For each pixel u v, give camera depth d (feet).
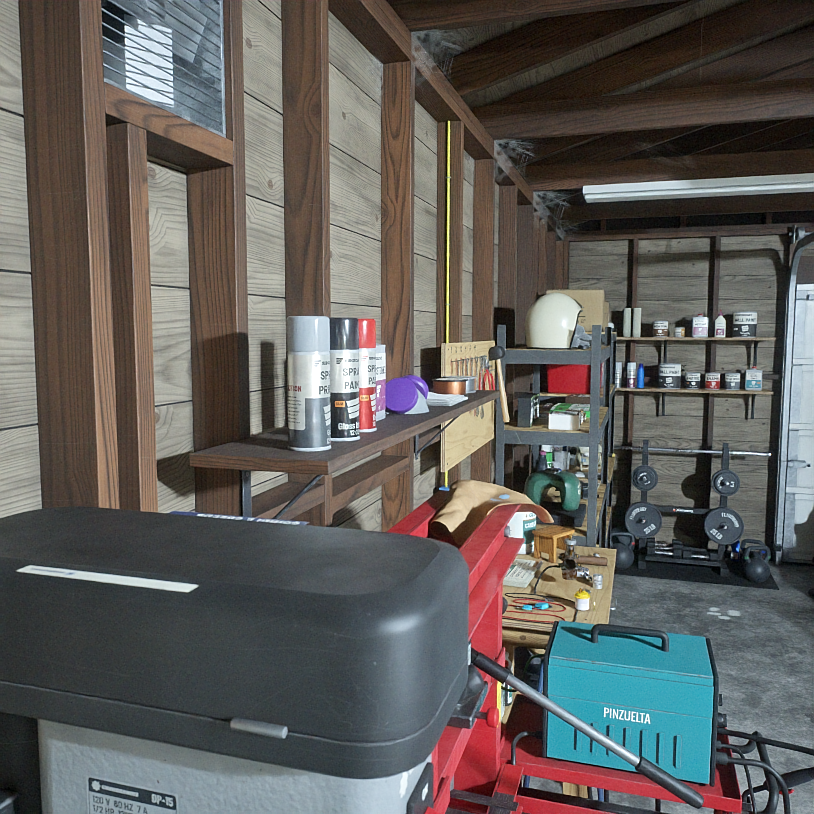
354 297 6.391
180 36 3.685
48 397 3.031
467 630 2.019
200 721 1.715
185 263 4.016
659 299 19.783
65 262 2.945
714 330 19.177
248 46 4.577
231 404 4.041
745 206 16.781
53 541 2.070
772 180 12.806
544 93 10.474
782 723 11.275
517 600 8.567
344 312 6.186
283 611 1.639
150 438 3.306
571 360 10.613
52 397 3.025
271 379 4.995
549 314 10.955
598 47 9.828
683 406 19.848
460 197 8.732
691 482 19.963
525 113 10.295
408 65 6.757
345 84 6.058
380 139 6.893
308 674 1.618
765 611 15.803
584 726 4.401
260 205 4.780
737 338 18.220
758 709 11.693
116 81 3.639
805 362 18.463
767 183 12.834
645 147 13.860
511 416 12.828
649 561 19.176
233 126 3.891
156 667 1.739
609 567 9.775
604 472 14.519
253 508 4.459
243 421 4.081
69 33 2.843
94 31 2.896
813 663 13.322
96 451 2.985
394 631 1.597
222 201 3.945
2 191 2.859
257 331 4.793
